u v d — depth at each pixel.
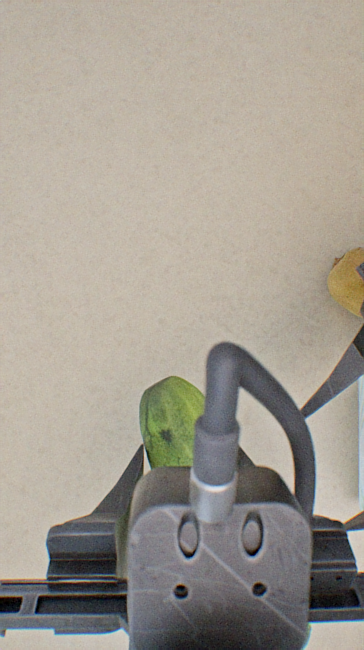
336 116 0.401
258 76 0.413
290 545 0.118
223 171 0.400
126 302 0.386
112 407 0.372
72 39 0.434
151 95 0.417
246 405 0.364
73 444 0.369
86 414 0.372
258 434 0.360
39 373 0.381
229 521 0.117
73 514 0.359
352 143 0.396
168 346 0.377
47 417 0.374
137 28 0.431
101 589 0.198
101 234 0.398
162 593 0.119
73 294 0.390
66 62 0.430
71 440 0.369
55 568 0.196
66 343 0.383
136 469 0.248
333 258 0.380
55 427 0.372
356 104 0.402
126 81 0.422
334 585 0.193
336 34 0.415
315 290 0.376
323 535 0.197
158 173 0.404
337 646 0.330
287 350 0.369
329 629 0.332
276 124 0.404
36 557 0.356
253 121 0.406
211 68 0.418
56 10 0.441
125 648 0.340
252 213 0.391
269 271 0.382
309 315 0.373
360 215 0.384
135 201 0.401
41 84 0.428
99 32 0.433
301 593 0.120
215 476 0.107
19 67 0.433
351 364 0.242
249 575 0.119
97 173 0.408
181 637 0.120
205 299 0.381
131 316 0.383
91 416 0.372
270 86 0.411
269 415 0.362
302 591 0.120
